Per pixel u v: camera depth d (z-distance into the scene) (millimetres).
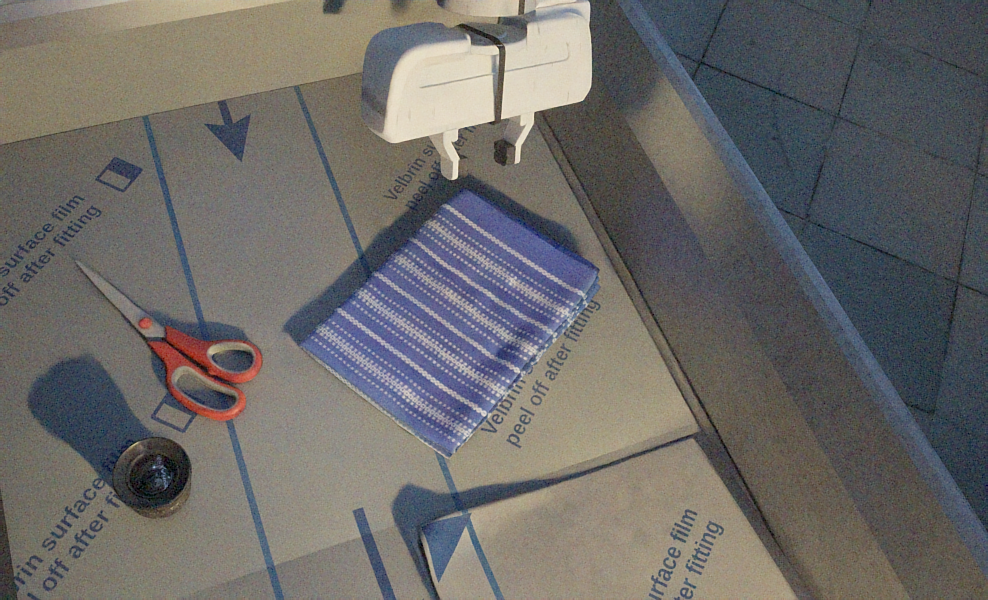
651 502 795
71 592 711
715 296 772
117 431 783
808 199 2043
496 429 826
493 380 833
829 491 690
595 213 944
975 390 1831
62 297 843
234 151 954
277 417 807
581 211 966
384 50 693
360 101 1010
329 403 820
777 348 718
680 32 2280
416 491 787
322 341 836
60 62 874
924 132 2199
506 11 698
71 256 867
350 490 781
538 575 747
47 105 909
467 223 924
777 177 2066
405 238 922
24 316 829
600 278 924
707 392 824
